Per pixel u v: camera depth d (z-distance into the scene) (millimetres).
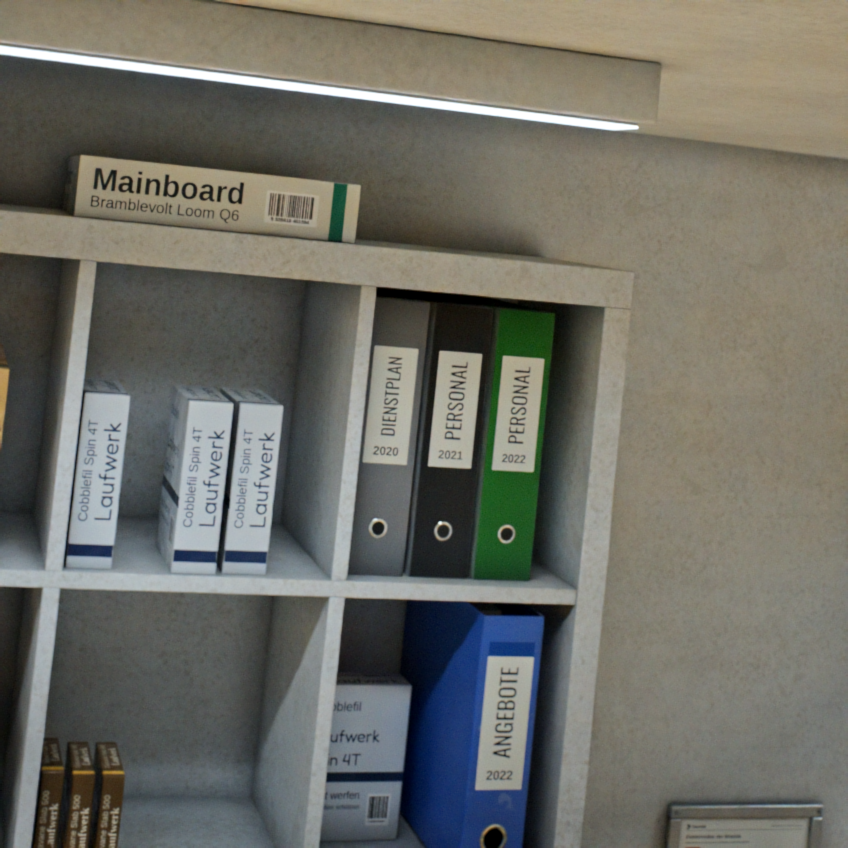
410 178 2085
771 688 2220
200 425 1709
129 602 1964
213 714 1991
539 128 2139
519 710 1804
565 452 1902
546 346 1850
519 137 2130
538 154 2138
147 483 1973
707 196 2208
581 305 1906
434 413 1808
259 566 1731
